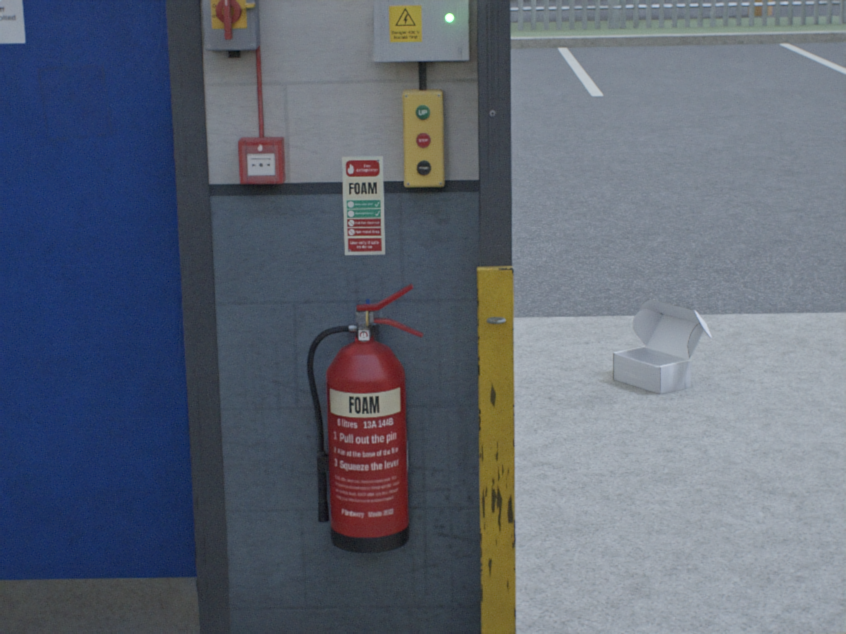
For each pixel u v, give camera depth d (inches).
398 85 135.83
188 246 138.96
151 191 145.01
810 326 273.26
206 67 135.71
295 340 140.84
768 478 203.19
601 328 274.62
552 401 235.66
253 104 136.34
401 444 136.76
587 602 168.71
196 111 136.26
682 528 187.79
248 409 142.29
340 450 136.02
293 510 144.32
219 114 136.57
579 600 169.22
